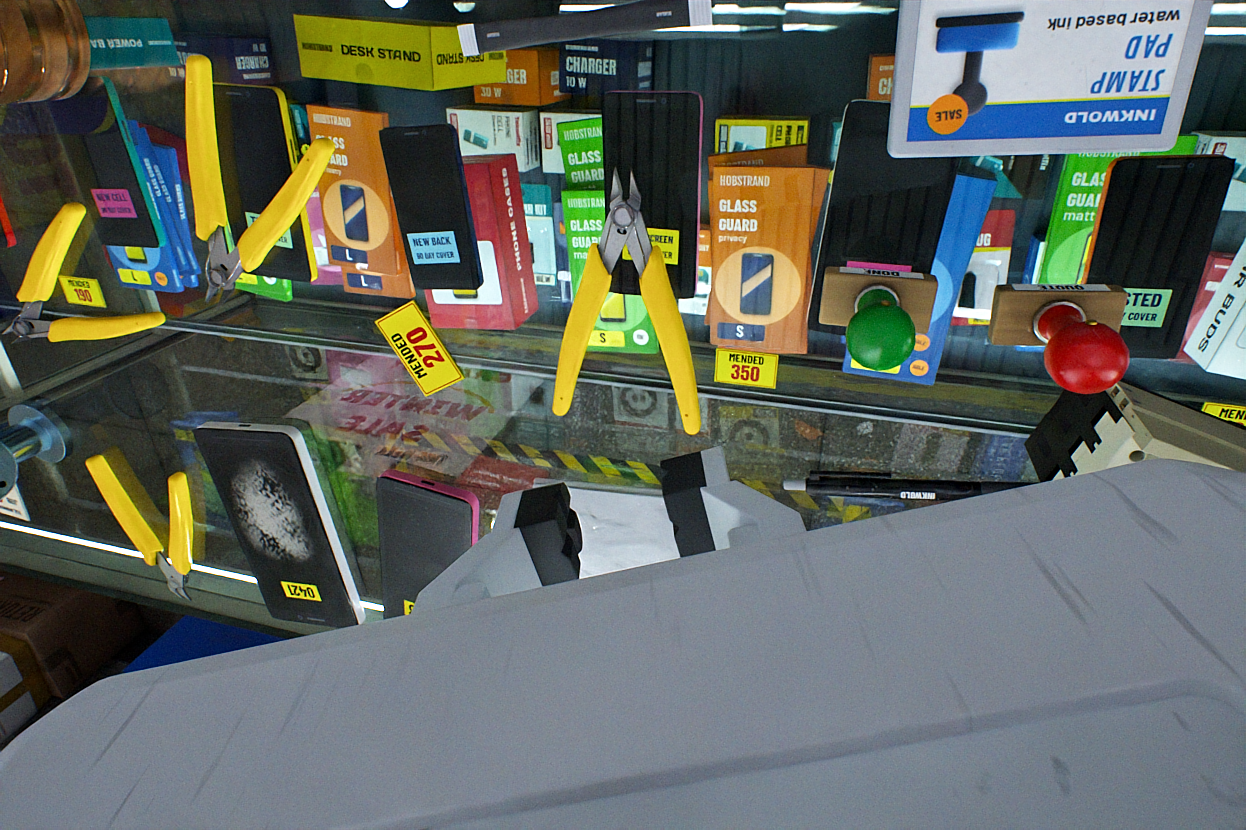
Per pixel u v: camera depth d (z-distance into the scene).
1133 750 0.072
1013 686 0.078
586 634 0.102
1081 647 0.080
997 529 0.100
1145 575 0.087
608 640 0.099
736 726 0.082
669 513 0.147
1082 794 0.069
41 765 0.106
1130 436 0.247
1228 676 0.073
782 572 0.103
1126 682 0.076
